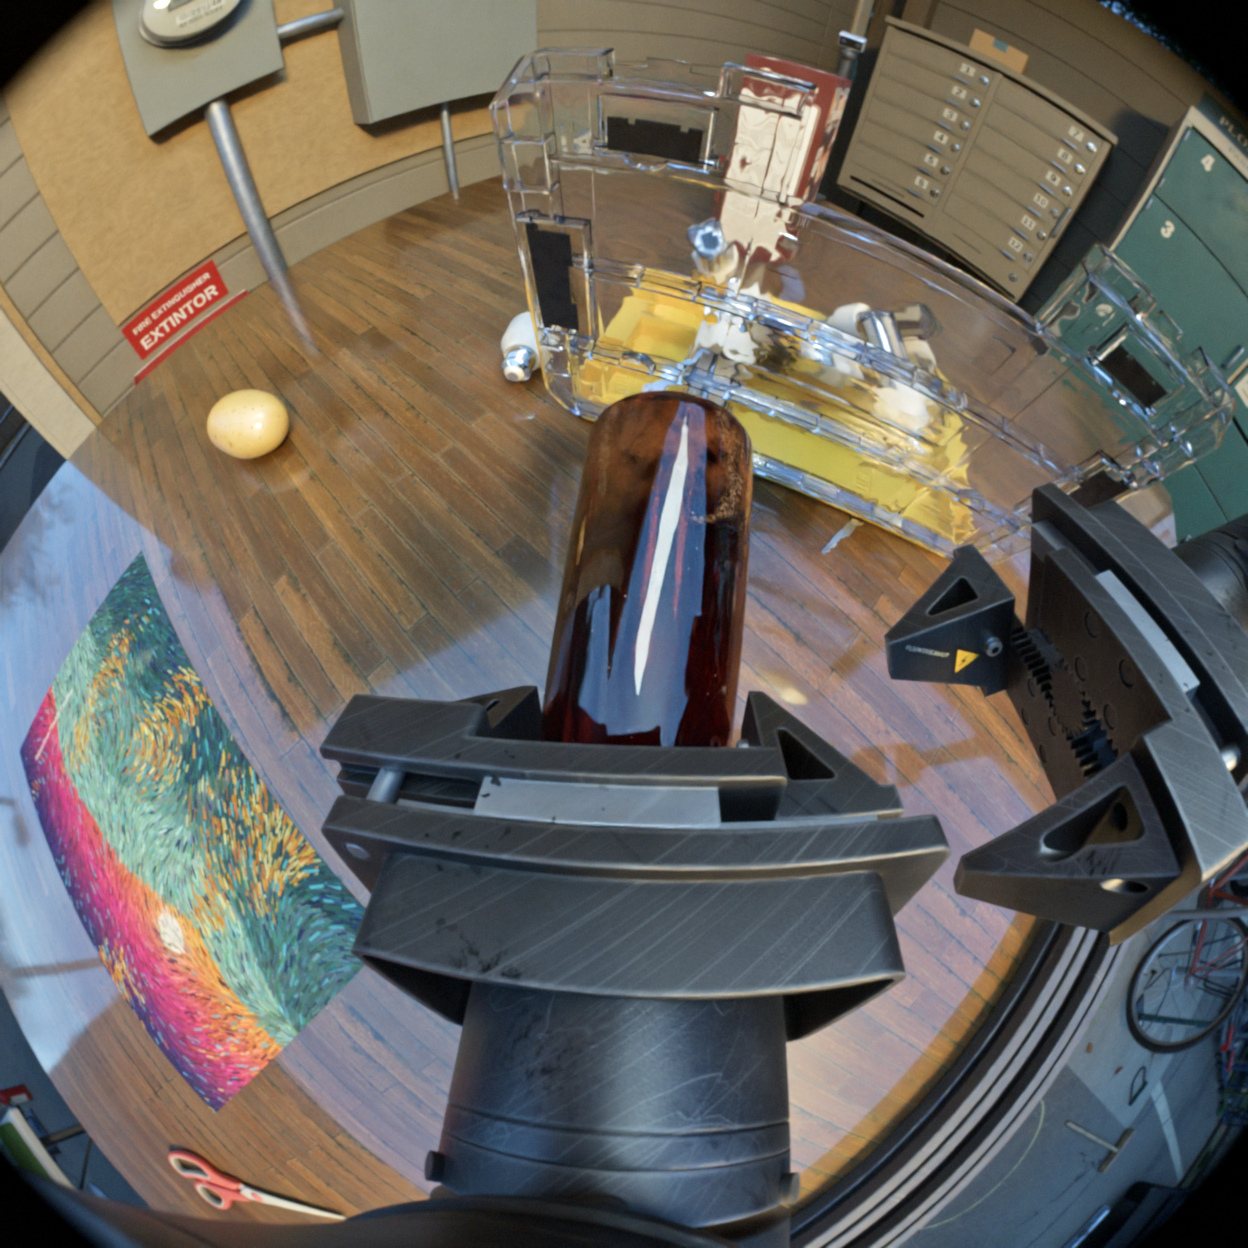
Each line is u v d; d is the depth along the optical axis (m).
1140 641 0.059
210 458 0.351
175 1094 0.141
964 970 0.233
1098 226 0.651
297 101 0.356
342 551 0.321
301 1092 0.177
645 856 0.065
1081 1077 0.660
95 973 0.168
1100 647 0.071
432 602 0.311
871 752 0.291
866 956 0.051
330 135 0.465
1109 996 0.804
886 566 0.343
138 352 0.511
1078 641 0.081
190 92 0.178
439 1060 0.205
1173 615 0.056
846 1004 0.063
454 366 0.393
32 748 0.229
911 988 0.231
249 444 0.316
